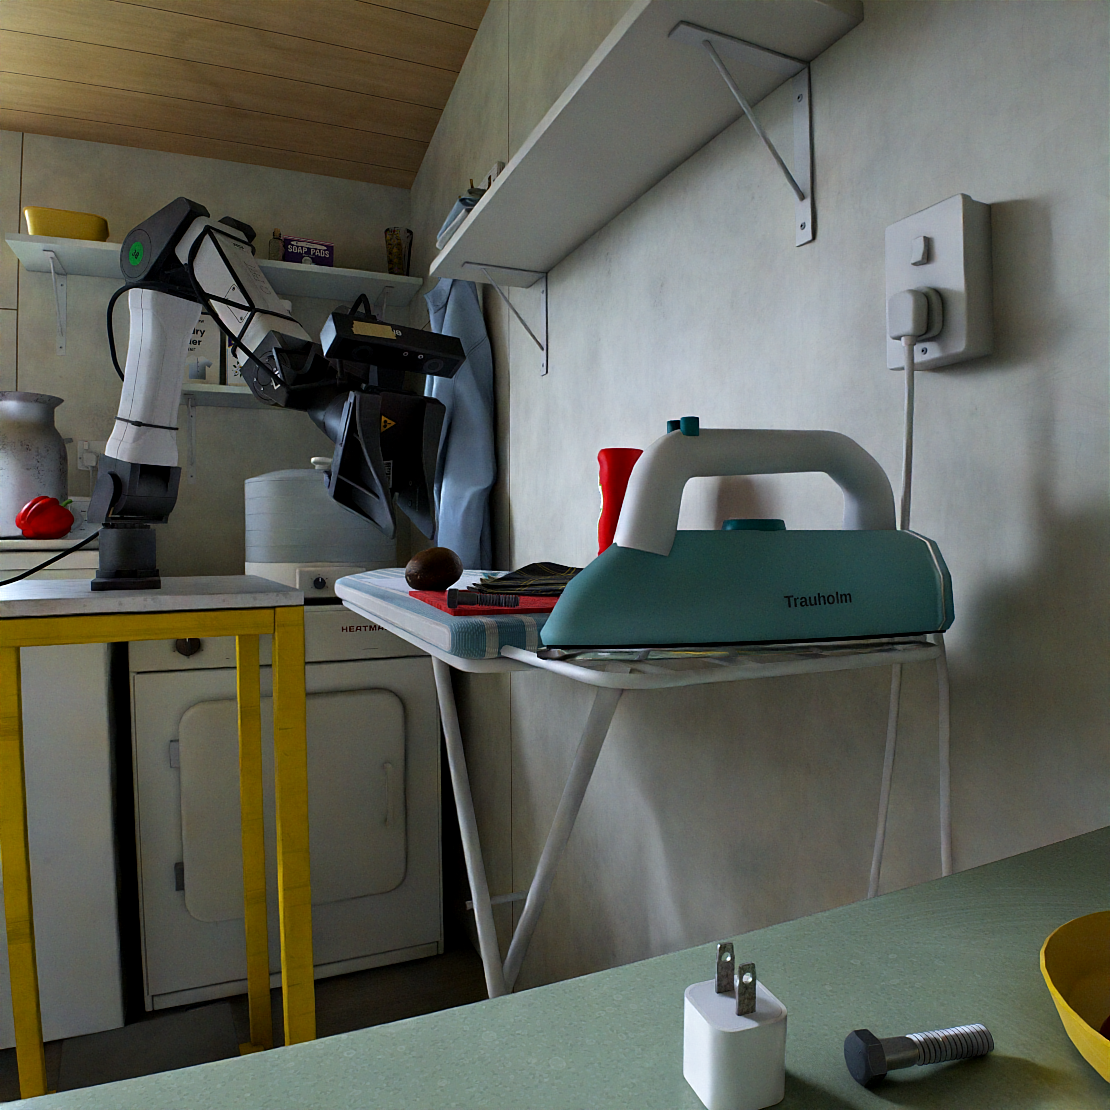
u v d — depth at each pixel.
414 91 1.807
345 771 1.526
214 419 2.021
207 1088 0.230
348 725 1.528
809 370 0.710
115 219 1.912
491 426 1.520
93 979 1.323
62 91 1.695
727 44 0.664
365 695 1.542
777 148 0.742
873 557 0.491
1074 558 0.483
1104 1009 0.256
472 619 0.517
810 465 0.513
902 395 0.611
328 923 1.551
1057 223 0.487
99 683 1.326
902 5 0.594
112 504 0.854
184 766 1.406
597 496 1.120
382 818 1.558
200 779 1.417
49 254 1.722
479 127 1.616
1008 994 0.277
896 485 0.618
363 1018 1.447
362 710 1.538
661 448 0.466
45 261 1.776
